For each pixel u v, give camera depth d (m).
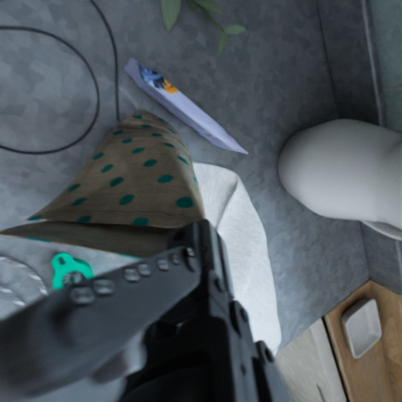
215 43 0.360
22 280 0.329
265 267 0.456
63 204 0.202
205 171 0.387
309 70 0.425
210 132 0.325
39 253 0.330
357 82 0.409
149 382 0.067
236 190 0.392
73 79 0.306
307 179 0.365
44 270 0.337
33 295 0.338
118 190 0.194
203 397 0.060
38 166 0.311
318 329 0.591
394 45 0.366
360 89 0.410
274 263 0.481
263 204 0.445
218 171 0.393
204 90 0.367
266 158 0.428
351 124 0.355
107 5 0.304
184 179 0.185
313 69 0.428
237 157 0.408
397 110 0.402
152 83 0.288
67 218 0.182
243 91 0.389
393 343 0.636
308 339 0.623
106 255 0.362
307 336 0.620
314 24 0.411
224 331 0.074
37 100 0.298
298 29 0.403
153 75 0.287
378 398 0.725
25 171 0.307
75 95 0.310
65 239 0.137
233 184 0.406
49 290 0.344
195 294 0.091
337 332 0.594
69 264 0.334
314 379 0.726
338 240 0.533
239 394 0.061
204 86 0.366
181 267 0.079
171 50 0.340
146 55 0.330
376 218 0.326
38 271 0.334
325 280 0.543
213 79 0.369
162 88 0.292
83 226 0.176
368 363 0.669
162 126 0.305
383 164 0.296
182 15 0.337
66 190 0.223
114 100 0.327
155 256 0.069
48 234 0.140
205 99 0.370
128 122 0.299
